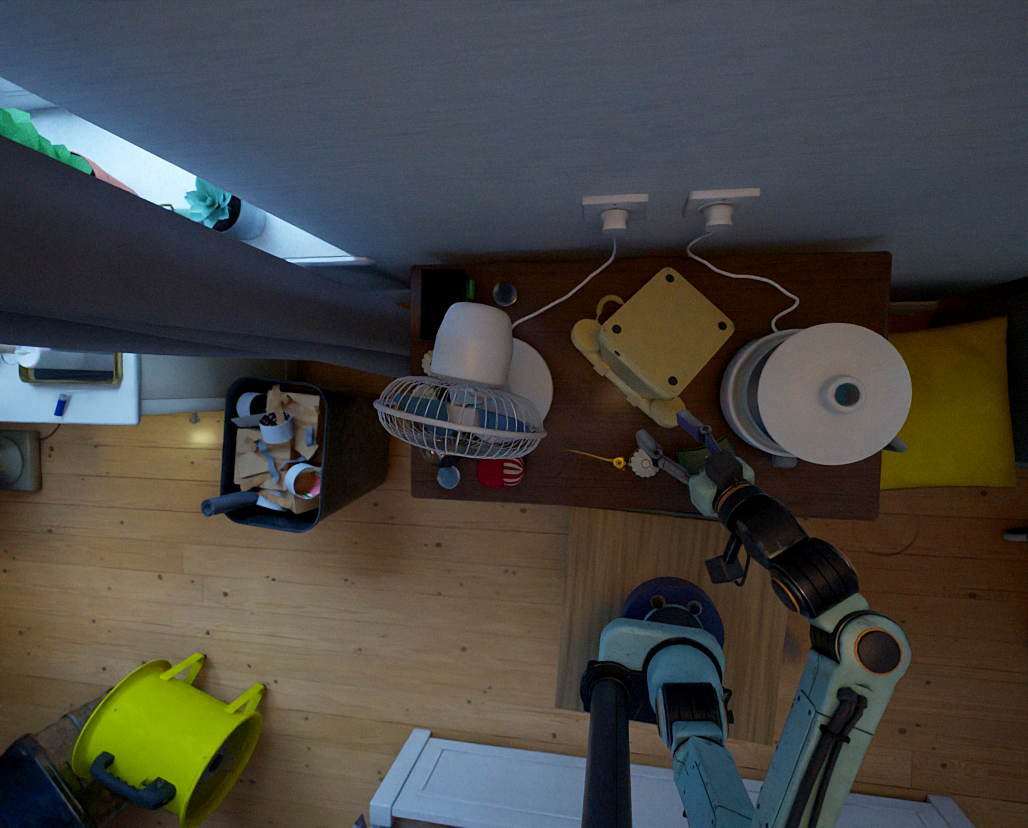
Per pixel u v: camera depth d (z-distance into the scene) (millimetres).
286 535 2009
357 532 1958
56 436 2166
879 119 493
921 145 543
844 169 604
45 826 1844
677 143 545
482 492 995
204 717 1808
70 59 416
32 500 2205
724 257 899
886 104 467
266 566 2031
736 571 530
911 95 452
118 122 515
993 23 363
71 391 1237
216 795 1897
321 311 808
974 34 375
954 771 1651
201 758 1716
